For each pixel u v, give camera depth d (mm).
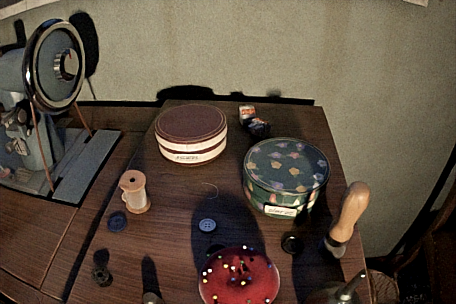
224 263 214
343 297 170
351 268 241
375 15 449
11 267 229
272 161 317
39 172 373
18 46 542
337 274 238
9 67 281
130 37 526
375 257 939
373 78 527
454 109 535
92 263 243
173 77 574
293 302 216
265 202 294
